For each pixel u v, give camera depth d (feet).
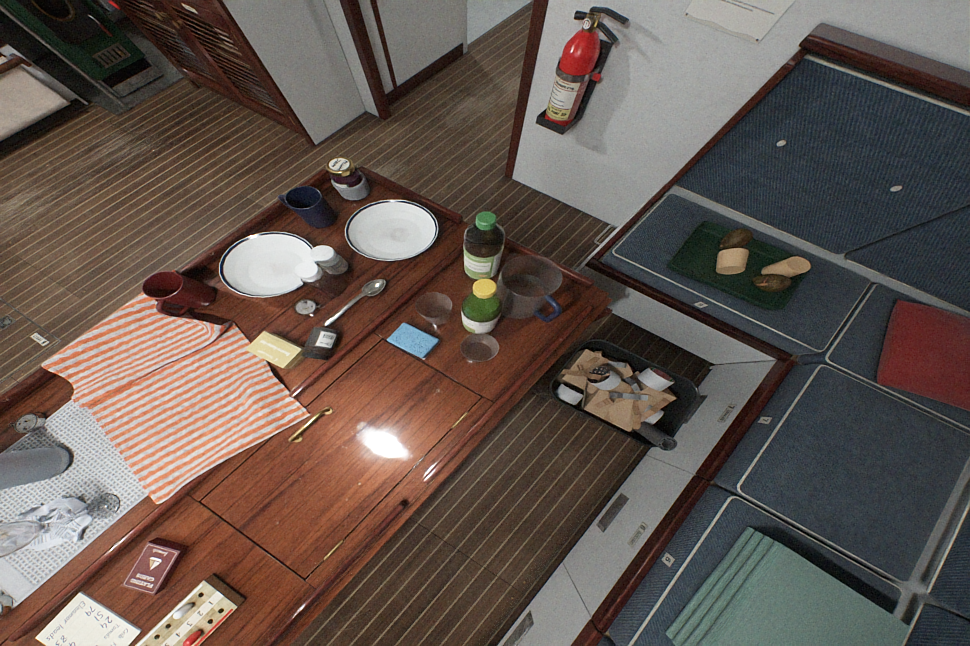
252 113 6.002
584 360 3.170
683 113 3.263
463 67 6.398
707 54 2.754
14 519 1.910
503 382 2.178
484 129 5.928
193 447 2.022
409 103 6.104
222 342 2.234
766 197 3.299
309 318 2.304
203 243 5.179
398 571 3.871
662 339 4.757
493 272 2.238
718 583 2.510
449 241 2.499
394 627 3.709
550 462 4.245
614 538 3.393
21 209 5.344
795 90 2.519
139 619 1.777
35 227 5.244
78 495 1.950
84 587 1.819
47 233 5.213
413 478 1.998
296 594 1.816
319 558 1.869
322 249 2.154
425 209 2.450
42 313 4.808
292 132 5.874
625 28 2.886
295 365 2.180
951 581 2.499
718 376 4.198
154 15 4.560
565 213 5.398
